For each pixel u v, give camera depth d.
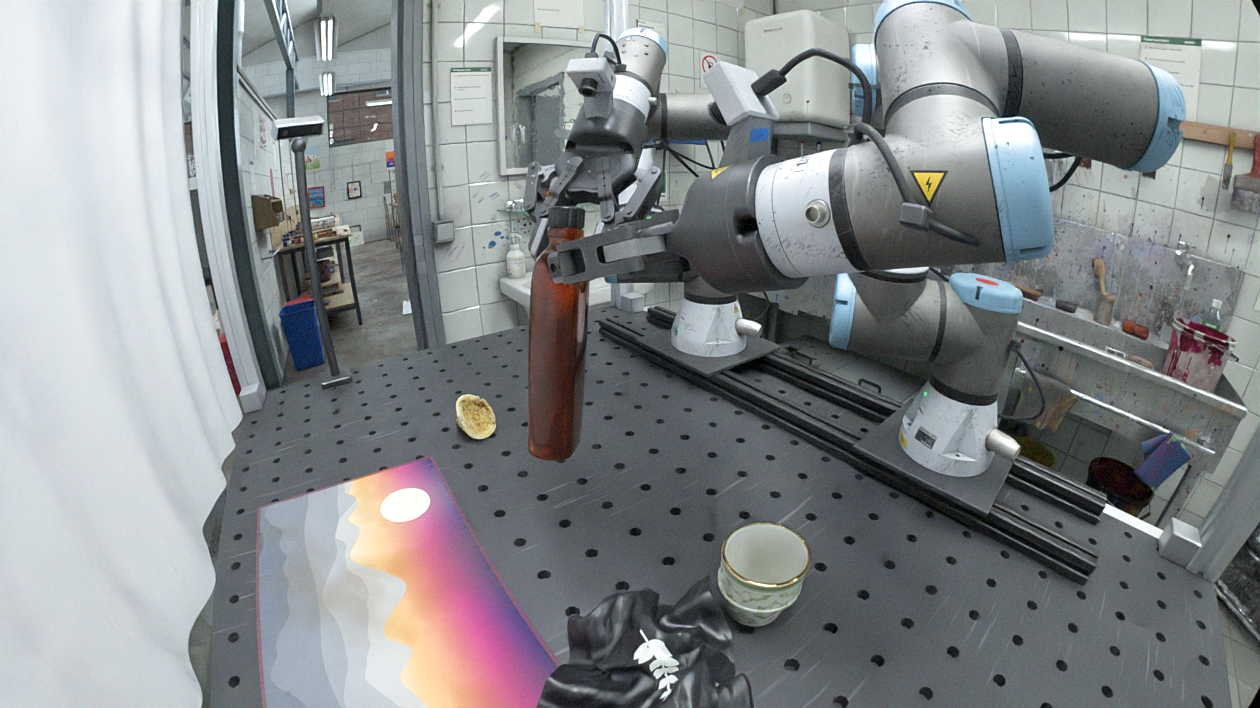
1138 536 0.305
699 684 0.246
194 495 0.386
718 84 0.224
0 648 0.069
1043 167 0.119
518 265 1.658
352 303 3.854
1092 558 0.277
